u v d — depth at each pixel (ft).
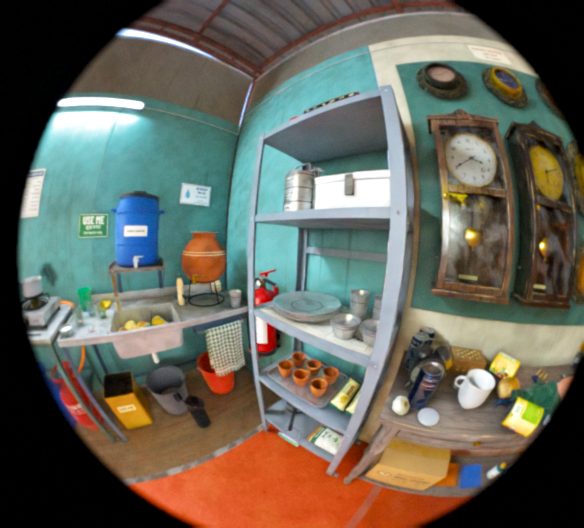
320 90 2.363
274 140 1.831
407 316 1.815
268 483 1.090
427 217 1.611
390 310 1.028
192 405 1.909
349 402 1.671
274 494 0.875
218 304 3.185
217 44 2.264
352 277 2.269
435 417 0.692
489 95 0.701
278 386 1.938
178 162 3.010
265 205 3.316
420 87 1.279
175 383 2.598
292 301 2.184
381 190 1.236
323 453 1.488
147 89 1.628
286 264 3.009
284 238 3.014
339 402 1.567
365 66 1.749
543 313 0.598
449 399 0.831
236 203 4.042
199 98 2.882
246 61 3.352
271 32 2.308
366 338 1.304
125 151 1.867
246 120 3.906
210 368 3.534
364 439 2.038
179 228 3.354
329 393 1.841
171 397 1.930
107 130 1.279
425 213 1.621
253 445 1.883
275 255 3.175
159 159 2.609
